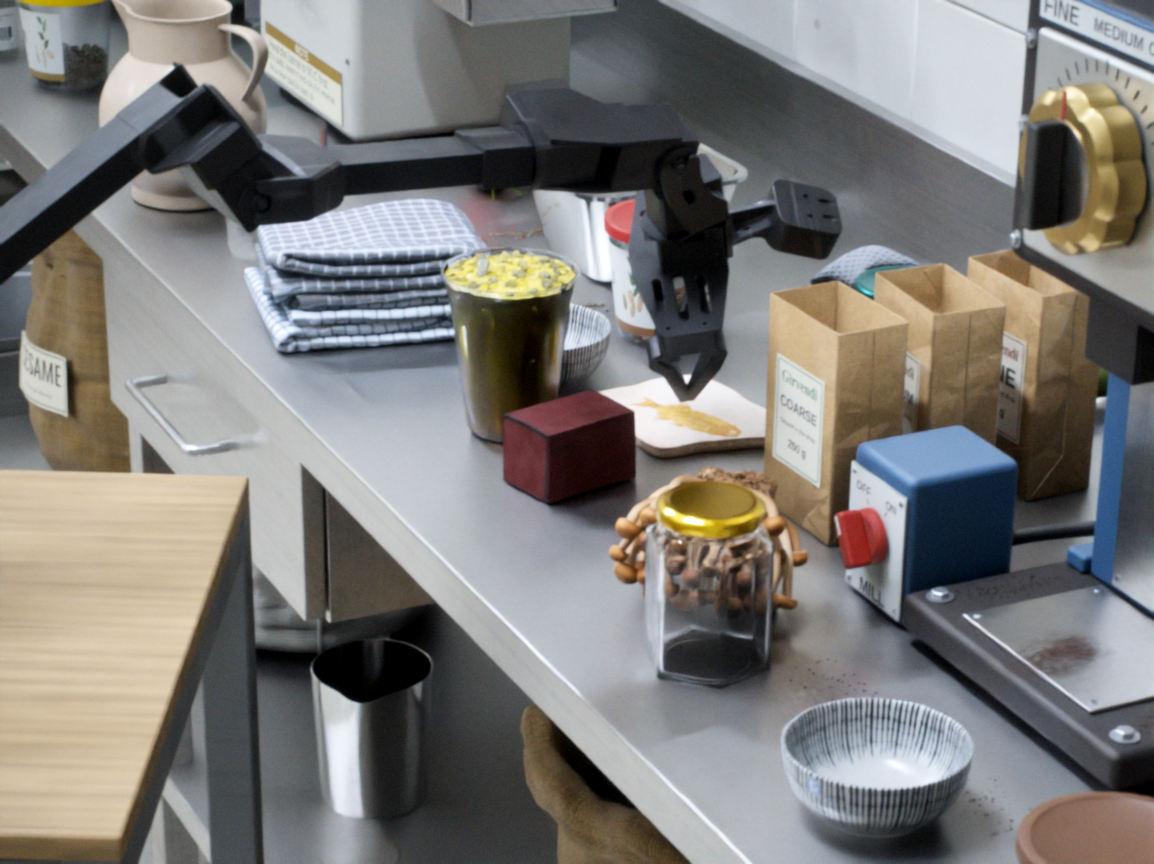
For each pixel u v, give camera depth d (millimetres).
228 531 1900
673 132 1916
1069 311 1986
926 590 1826
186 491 1954
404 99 2694
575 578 1907
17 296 3905
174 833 2881
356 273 2247
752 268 2454
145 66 2508
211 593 1833
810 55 2644
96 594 1811
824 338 1913
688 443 2090
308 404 2164
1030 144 1592
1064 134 1593
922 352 1957
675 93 2851
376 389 2194
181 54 2499
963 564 1850
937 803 1596
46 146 2713
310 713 2953
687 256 1997
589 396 2052
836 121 2582
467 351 2075
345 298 2253
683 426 2118
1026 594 1823
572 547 1950
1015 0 2335
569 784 2160
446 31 2687
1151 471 1765
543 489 2008
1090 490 2054
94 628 1769
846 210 2593
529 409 2029
